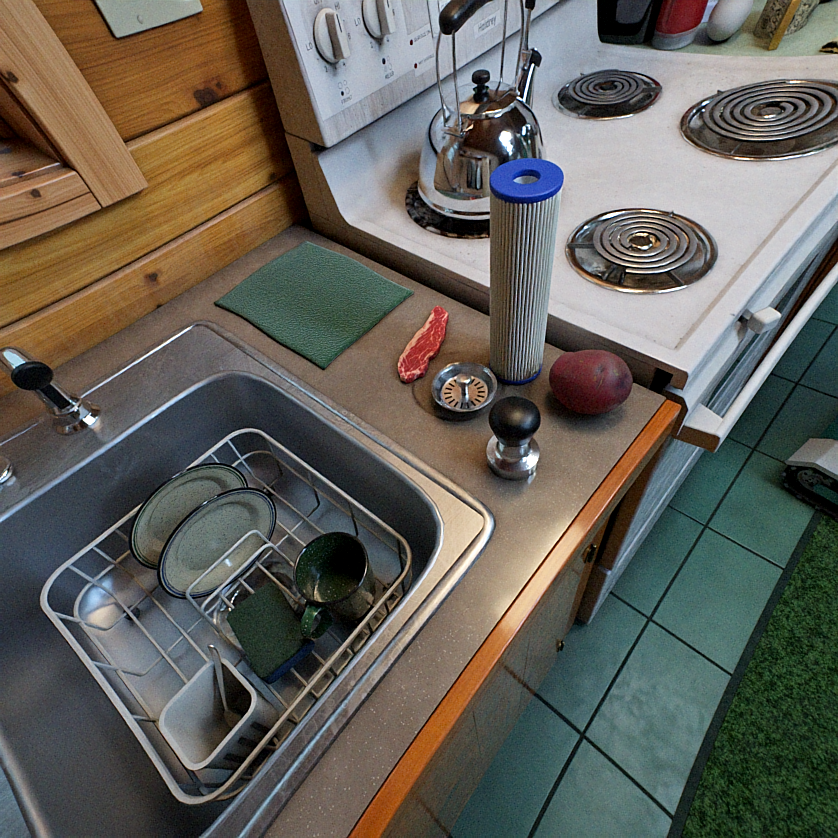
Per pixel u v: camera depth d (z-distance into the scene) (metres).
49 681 0.587
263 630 0.637
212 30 0.724
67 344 0.760
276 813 0.423
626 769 1.155
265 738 0.518
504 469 0.573
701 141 0.948
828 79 0.960
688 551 1.424
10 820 0.449
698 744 1.174
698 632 1.302
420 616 0.498
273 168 0.868
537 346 0.628
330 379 0.704
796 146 0.925
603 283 0.717
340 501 0.784
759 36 1.111
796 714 1.195
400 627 0.495
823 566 1.371
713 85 1.021
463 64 0.907
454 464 0.603
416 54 0.831
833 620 1.298
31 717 0.520
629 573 1.399
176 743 0.511
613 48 1.158
